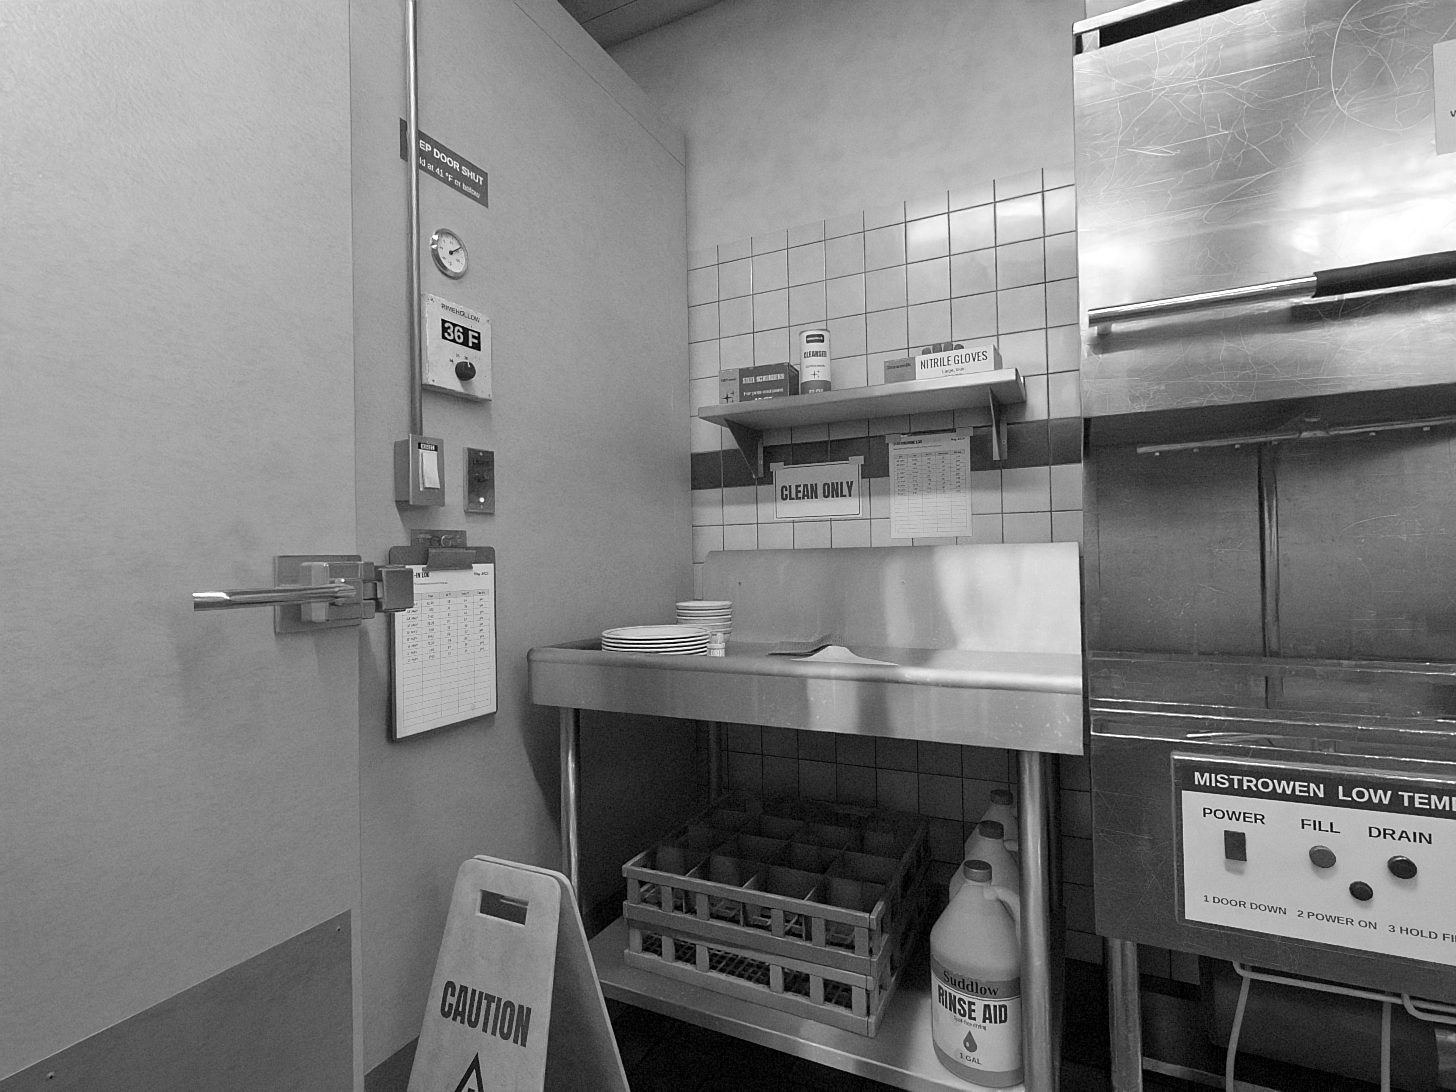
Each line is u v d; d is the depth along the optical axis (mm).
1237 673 1389
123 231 767
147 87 790
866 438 1860
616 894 1706
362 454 1129
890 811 1645
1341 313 859
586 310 1657
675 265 2034
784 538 1961
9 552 679
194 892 813
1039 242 1678
